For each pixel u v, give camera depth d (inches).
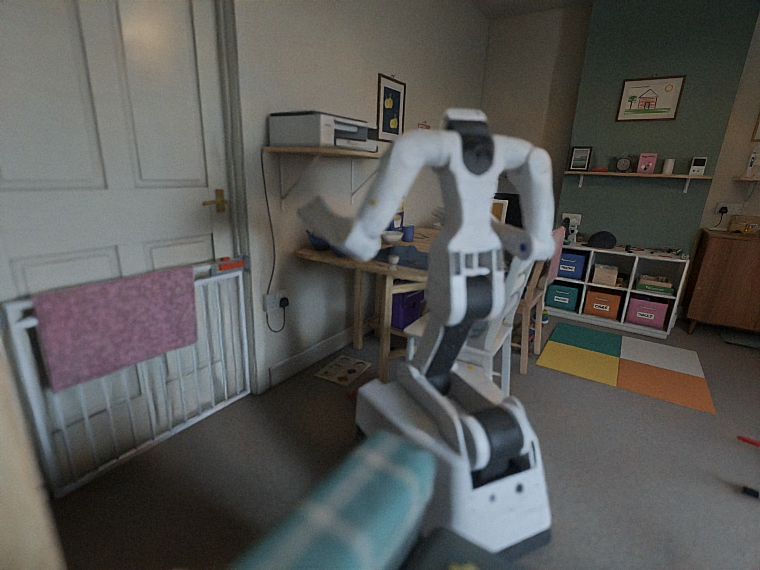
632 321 119.75
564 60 134.10
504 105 147.80
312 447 65.71
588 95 122.92
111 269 56.03
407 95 106.61
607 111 121.17
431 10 108.66
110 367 53.89
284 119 66.06
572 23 130.51
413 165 40.33
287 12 68.61
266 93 68.15
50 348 47.62
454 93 130.92
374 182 39.17
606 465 64.10
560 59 134.67
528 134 145.53
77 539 48.37
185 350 68.24
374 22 89.01
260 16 64.30
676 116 112.11
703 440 71.16
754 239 105.24
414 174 40.24
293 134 65.72
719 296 112.30
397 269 67.50
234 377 78.45
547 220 46.64
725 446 69.77
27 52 44.21
